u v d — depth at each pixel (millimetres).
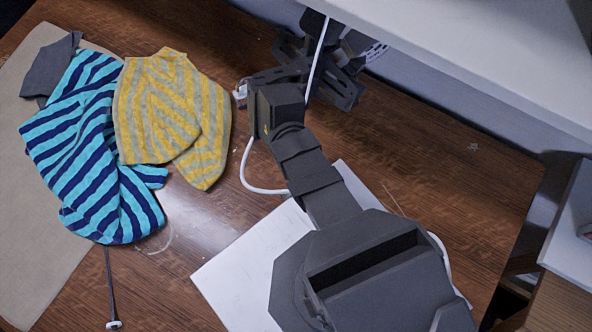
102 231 707
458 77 411
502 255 753
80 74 834
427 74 812
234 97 821
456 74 409
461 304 294
